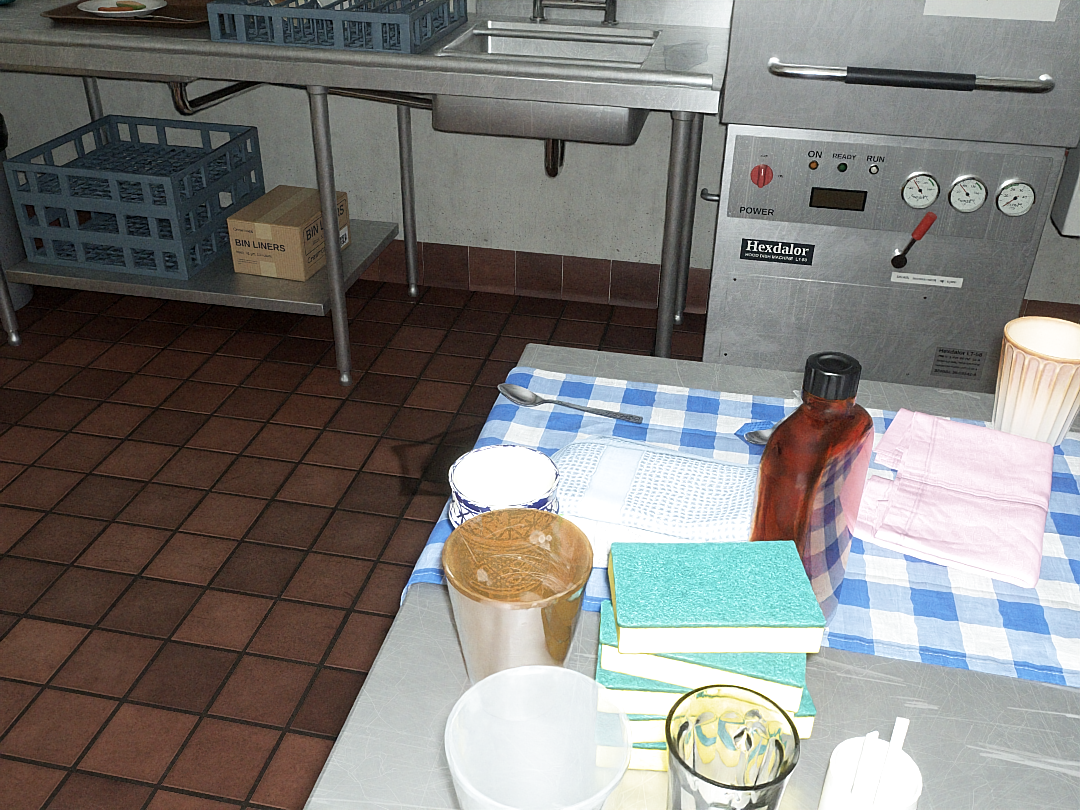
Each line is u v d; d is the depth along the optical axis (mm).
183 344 2985
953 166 2111
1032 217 2130
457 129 2447
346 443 2544
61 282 2814
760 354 2416
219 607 2024
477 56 2440
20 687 1836
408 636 698
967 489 847
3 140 2958
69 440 2534
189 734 1753
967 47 1979
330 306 2732
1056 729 637
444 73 2240
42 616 1996
